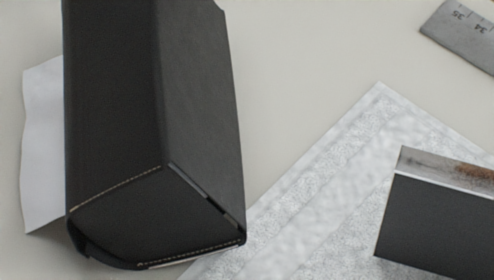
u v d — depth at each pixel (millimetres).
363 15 1339
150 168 1052
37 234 1179
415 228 1130
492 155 1255
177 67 1127
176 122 1087
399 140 1253
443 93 1291
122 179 1064
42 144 1213
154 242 1145
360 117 1265
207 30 1220
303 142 1250
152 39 1109
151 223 1121
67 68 1168
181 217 1118
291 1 1344
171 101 1092
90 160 1096
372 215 1205
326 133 1251
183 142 1086
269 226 1192
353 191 1218
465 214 1095
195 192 1090
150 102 1080
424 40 1326
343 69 1300
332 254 1180
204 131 1134
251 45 1310
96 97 1125
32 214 1180
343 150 1242
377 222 1201
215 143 1147
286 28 1324
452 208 1093
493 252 1125
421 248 1150
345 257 1179
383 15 1341
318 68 1299
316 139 1253
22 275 1156
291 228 1192
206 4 1240
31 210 1182
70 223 1121
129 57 1118
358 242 1188
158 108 1073
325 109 1273
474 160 1245
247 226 1191
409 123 1264
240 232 1143
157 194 1087
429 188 1081
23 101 1257
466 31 1328
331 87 1287
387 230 1144
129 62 1115
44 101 1238
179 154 1071
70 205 1091
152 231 1131
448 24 1331
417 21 1339
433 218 1111
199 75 1166
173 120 1083
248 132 1253
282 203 1206
